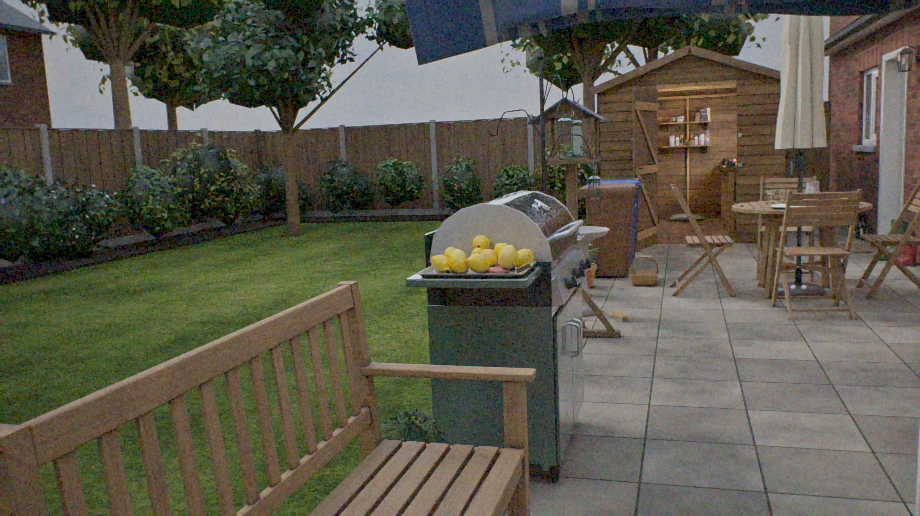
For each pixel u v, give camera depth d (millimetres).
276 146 15757
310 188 15687
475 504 1879
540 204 3100
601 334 5105
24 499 1135
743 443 3246
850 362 4319
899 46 7987
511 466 2093
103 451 1308
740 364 4374
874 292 5938
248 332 1748
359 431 2253
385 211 15293
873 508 2636
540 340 2828
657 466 3055
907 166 7733
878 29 8823
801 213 5713
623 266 7287
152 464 1418
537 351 2838
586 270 3455
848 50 10451
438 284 2583
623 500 2778
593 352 4760
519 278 2523
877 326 5088
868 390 3839
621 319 5531
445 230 2873
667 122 12306
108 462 1315
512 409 2210
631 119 9478
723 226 11140
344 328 2239
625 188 7128
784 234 5447
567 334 3067
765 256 6504
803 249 5623
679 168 12359
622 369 4378
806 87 5877
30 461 1152
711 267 7691
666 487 2867
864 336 4854
